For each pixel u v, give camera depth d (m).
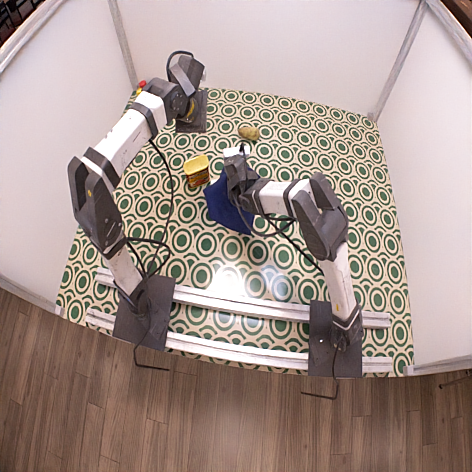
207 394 1.321
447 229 0.605
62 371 1.316
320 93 1.114
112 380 1.324
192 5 0.864
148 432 1.223
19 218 0.575
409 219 0.825
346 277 0.509
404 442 1.162
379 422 1.226
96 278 0.767
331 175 0.984
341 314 0.552
